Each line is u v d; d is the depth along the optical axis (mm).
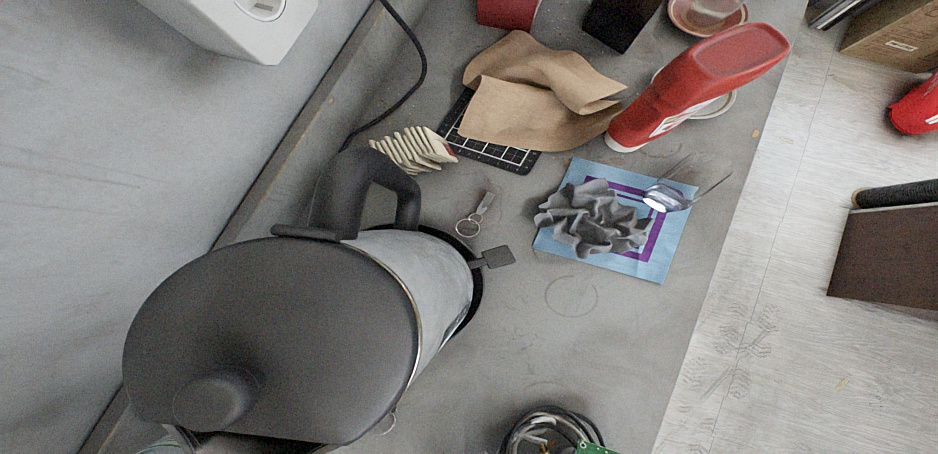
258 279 118
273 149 289
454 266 239
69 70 148
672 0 388
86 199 177
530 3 343
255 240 126
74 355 209
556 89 314
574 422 302
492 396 314
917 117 1234
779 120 1345
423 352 133
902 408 1137
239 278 119
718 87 204
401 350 117
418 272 157
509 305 331
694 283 336
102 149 173
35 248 166
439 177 356
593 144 365
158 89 185
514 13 362
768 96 378
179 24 171
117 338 232
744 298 1205
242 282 118
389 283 123
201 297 117
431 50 386
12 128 140
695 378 1151
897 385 1151
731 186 357
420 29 392
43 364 195
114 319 223
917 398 1143
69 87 151
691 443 1111
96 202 182
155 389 112
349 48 308
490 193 338
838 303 1204
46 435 216
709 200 353
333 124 326
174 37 180
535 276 336
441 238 330
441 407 312
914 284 987
